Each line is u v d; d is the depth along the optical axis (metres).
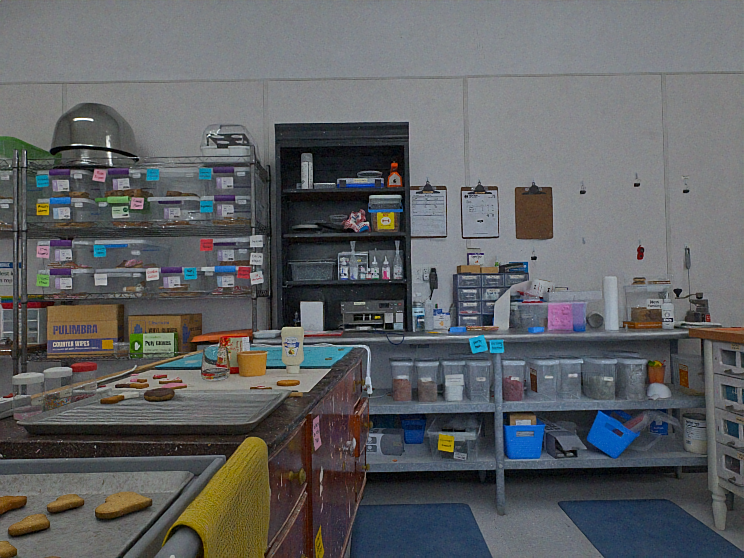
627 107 3.292
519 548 2.326
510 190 3.272
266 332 2.668
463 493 2.965
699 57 3.304
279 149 2.921
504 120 3.284
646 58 3.301
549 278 3.260
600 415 2.690
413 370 3.238
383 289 3.222
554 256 3.264
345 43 3.288
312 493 1.331
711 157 3.288
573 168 3.279
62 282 2.796
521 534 2.458
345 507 1.858
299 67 3.282
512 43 3.297
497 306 2.973
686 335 2.626
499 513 2.674
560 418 3.238
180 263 3.244
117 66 3.273
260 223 2.956
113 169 2.795
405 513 2.670
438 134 3.278
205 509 0.512
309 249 3.225
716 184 3.284
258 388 1.339
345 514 1.855
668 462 2.693
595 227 3.270
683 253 3.271
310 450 1.332
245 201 2.812
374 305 2.914
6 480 0.756
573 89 3.292
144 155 3.260
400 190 2.943
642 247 3.241
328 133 2.924
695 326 2.789
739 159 3.289
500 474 2.670
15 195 2.773
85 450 0.948
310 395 1.334
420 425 3.139
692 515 2.629
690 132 3.291
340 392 1.799
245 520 0.616
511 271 3.077
